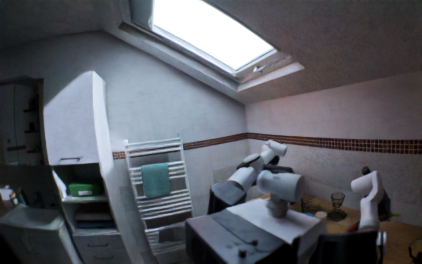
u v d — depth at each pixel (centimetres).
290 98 118.6
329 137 89.3
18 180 79.4
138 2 90.5
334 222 64.9
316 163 97.7
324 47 62.3
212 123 164.6
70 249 65.9
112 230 90.1
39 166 93.7
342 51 58.8
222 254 22.0
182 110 154.6
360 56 55.4
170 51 133.4
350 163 74.7
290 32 64.1
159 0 89.9
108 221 93.5
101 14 102.8
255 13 62.5
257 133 160.6
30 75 97.3
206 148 158.8
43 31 94.5
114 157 125.7
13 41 81.7
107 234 85.3
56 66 110.2
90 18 107.2
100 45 129.2
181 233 129.4
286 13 56.0
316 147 98.0
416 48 34.4
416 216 34.3
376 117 61.8
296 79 95.1
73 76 89.6
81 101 91.1
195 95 160.8
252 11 62.1
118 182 124.0
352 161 73.6
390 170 52.7
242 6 61.6
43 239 54.5
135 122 137.2
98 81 107.4
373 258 13.9
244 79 141.5
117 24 113.0
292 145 118.4
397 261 23.9
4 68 81.5
